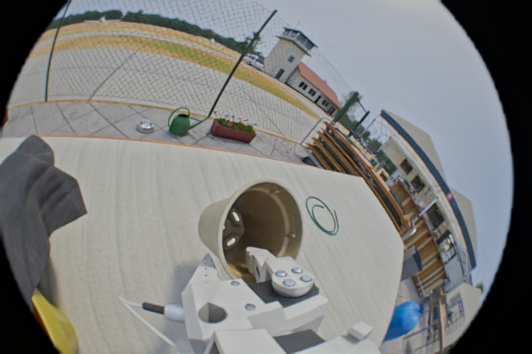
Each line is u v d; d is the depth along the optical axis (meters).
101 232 0.155
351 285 0.338
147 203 0.231
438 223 3.539
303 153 3.325
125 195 0.214
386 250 0.625
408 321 0.641
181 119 1.530
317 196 0.557
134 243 0.180
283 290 0.070
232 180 0.376
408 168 4.874
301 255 0.333
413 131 3.172
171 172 0.296
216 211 0.144
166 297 0.157
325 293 0.285
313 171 0.666
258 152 2.299
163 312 0.060
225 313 0.056
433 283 2.028
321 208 0.517
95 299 0.093
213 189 0.331
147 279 0.159
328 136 2.832
